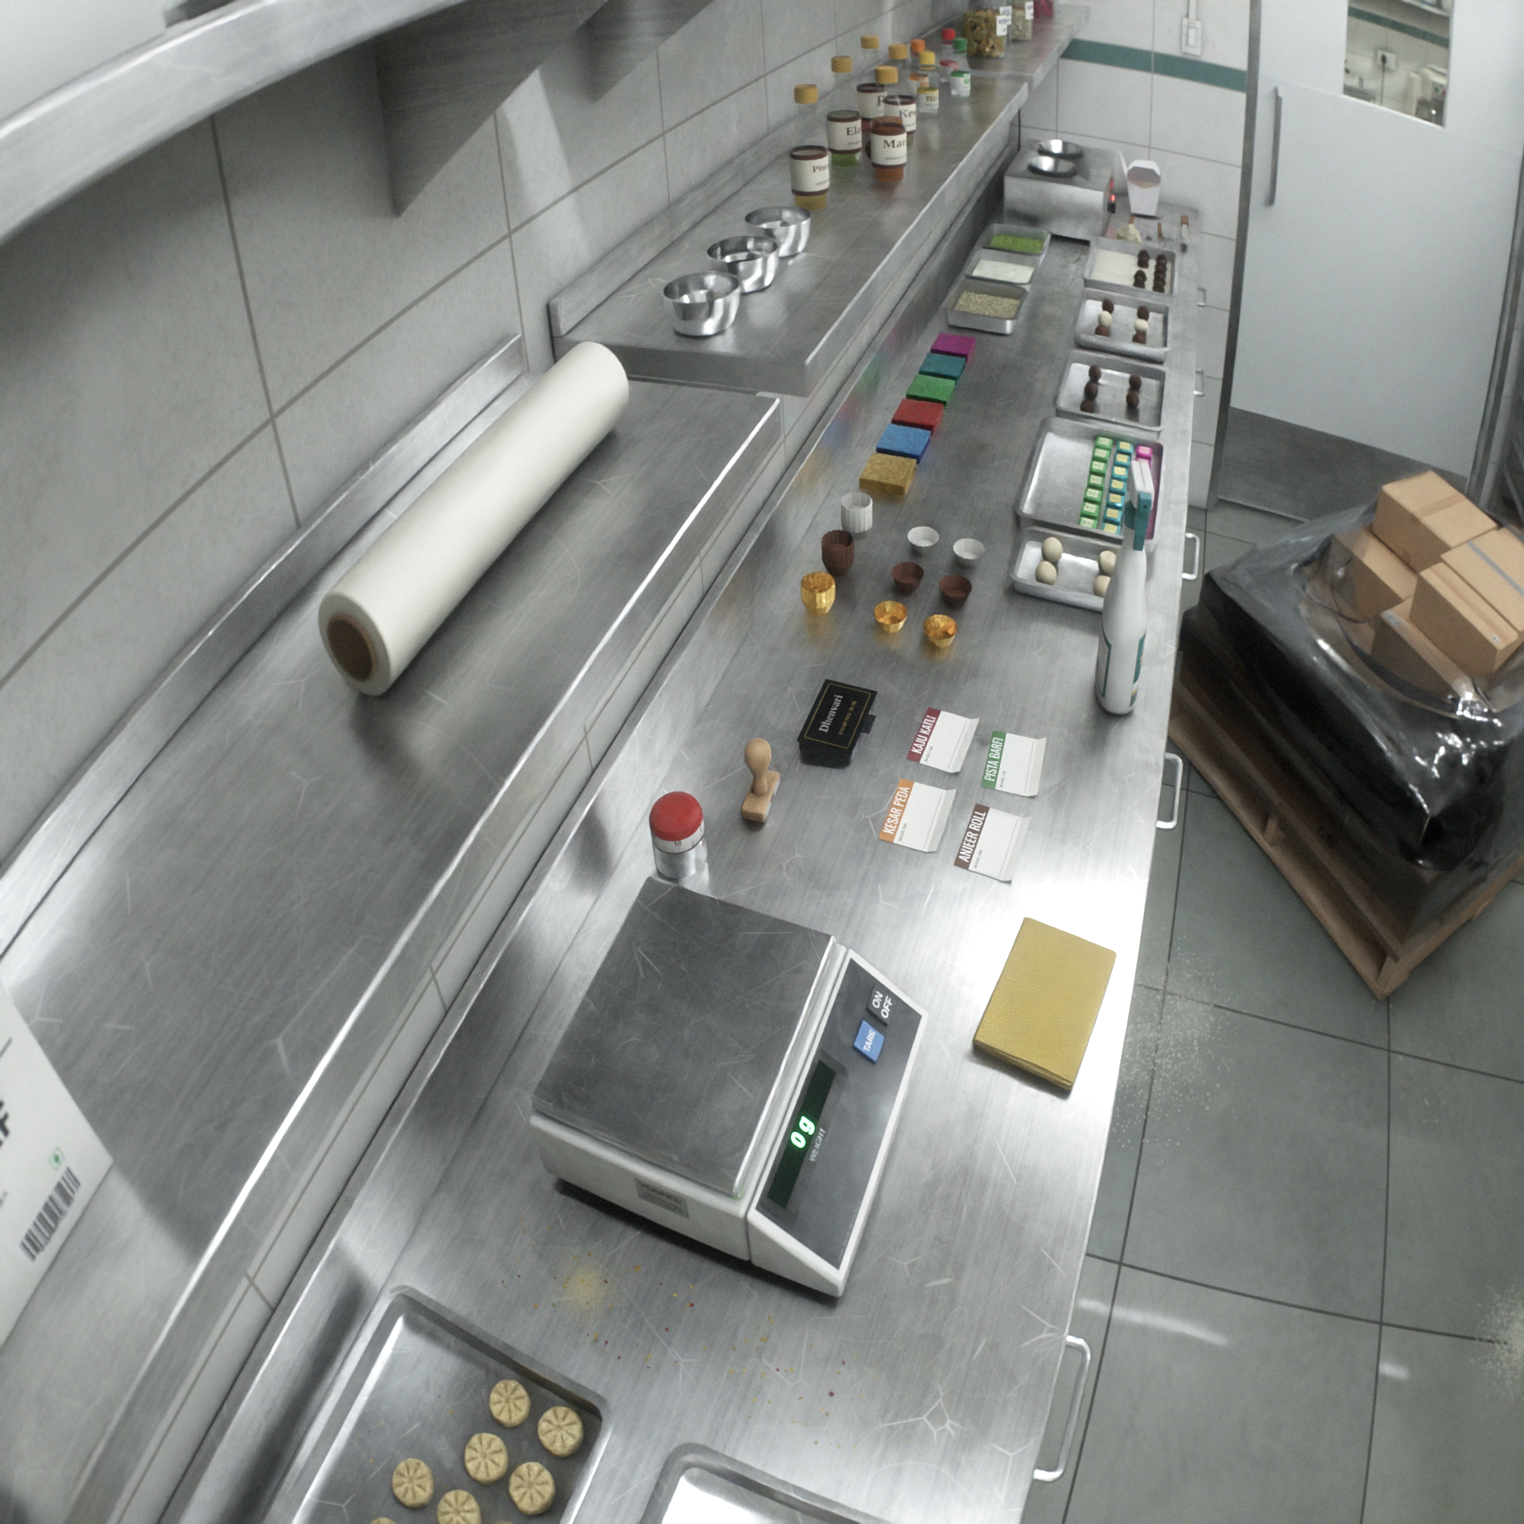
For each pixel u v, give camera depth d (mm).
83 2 265
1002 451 1796
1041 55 1898
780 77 1310
